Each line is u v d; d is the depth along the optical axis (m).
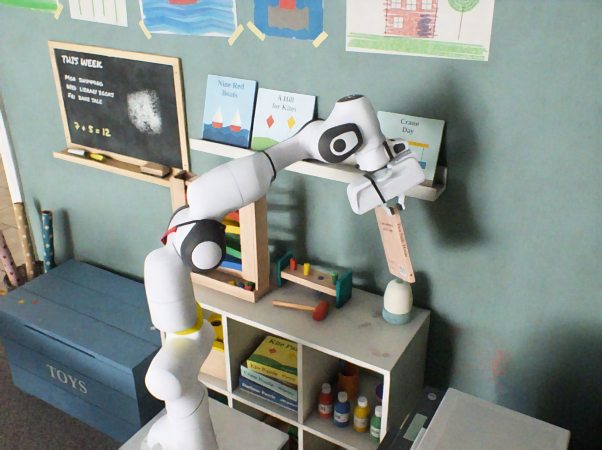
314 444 2.158
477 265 1.868
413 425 1.378
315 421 2.035
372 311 1.993
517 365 1.932
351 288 2.047
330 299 2.057
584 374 1.826
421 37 1.685
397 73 1.763
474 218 1.813
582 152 1.588
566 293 1.757
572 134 1.583
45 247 2.841
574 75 1.528
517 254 1.788
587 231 1.659
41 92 2.622
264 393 2.115
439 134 1.742
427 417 1.400
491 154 1.712
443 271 1.938
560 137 1.601
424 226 1.910
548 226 1.708
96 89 2.424
